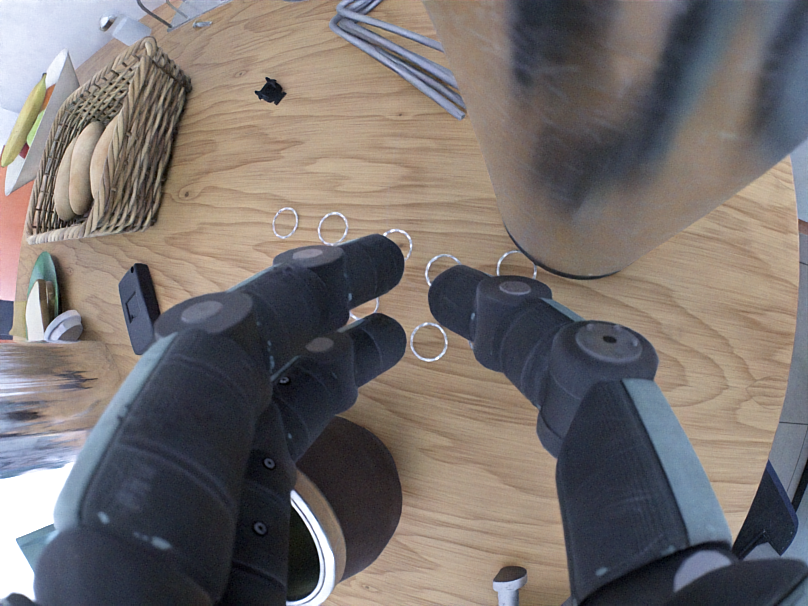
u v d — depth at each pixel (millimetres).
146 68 216
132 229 269
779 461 604
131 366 292
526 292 114
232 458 51
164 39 324
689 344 156
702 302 154
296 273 97
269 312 83
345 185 223
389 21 220
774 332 135
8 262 625
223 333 68
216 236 257
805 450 562
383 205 214
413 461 202
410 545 200
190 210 270
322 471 139
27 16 251
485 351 119
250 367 69
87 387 257
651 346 78
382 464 166
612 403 64
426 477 199
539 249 142
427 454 200
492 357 118
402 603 199
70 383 241
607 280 173
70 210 318
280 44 252
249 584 51
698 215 63
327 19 238
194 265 264
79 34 379
